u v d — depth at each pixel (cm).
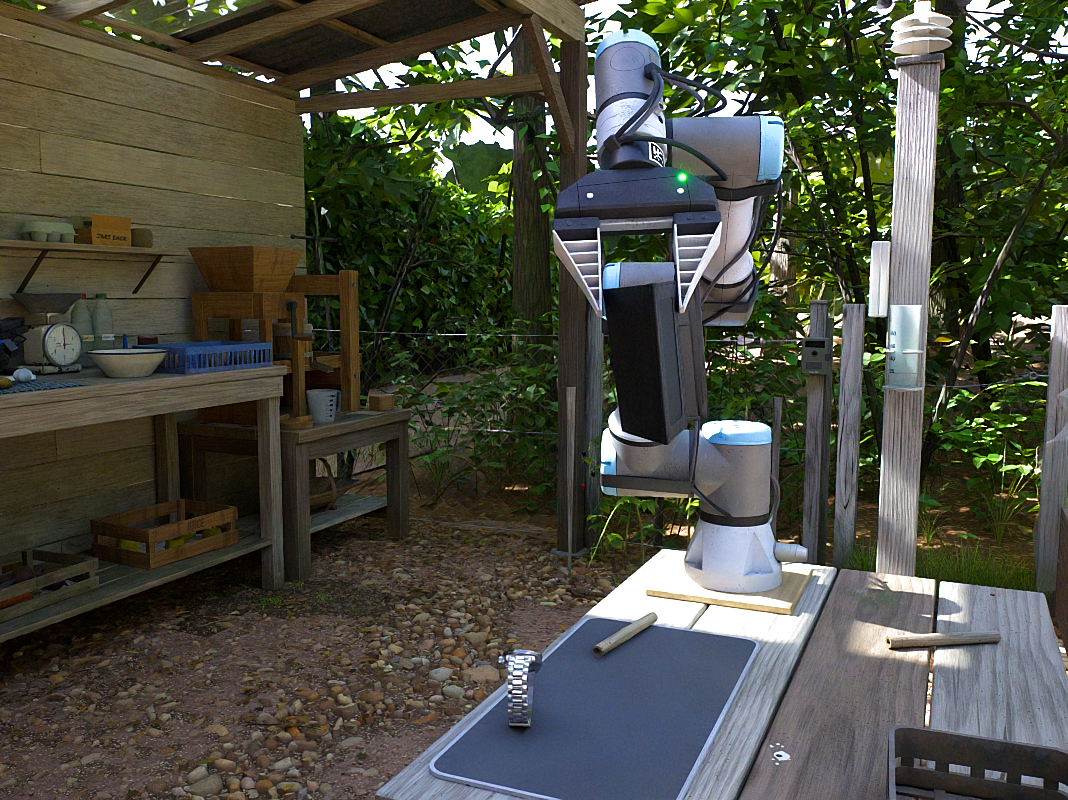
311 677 283.2
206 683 277.1
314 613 338.7
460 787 74.2
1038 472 418.2
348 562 403.5
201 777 225.2
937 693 92.0
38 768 228.1
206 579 379.0
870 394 474.1
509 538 441.7
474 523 473.5
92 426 355.0
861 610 116.0
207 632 319.1
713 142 92.6
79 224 340.8
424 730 248.3
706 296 107.5
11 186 320.2
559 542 415.1
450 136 453.6
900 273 154.3
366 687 278.9
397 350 606.2
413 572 383.6
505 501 510.9
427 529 461.6
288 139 449.1
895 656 101.3
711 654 100.7
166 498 381.2
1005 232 528.3
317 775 226.3
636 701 89.0
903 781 74.2
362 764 230.0
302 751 239.3
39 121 328.6
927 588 124.8
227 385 331.2
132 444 372.7
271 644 307.5
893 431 157.2
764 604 115.2
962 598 120.7
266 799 217.3
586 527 421.7
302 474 370.7
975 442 460.7
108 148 355.5
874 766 77.7
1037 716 87.0
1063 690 92.7
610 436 122.6
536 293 666.5
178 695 269.9
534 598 359.7
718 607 117.0
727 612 115.1
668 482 120.6
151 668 289.1
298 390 397.0
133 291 367.8
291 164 451.9
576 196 80.7
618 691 91.2
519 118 592.2
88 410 278.7
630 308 73.4
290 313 389.0
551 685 92.6
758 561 121.0
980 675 96.3
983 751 72.0
